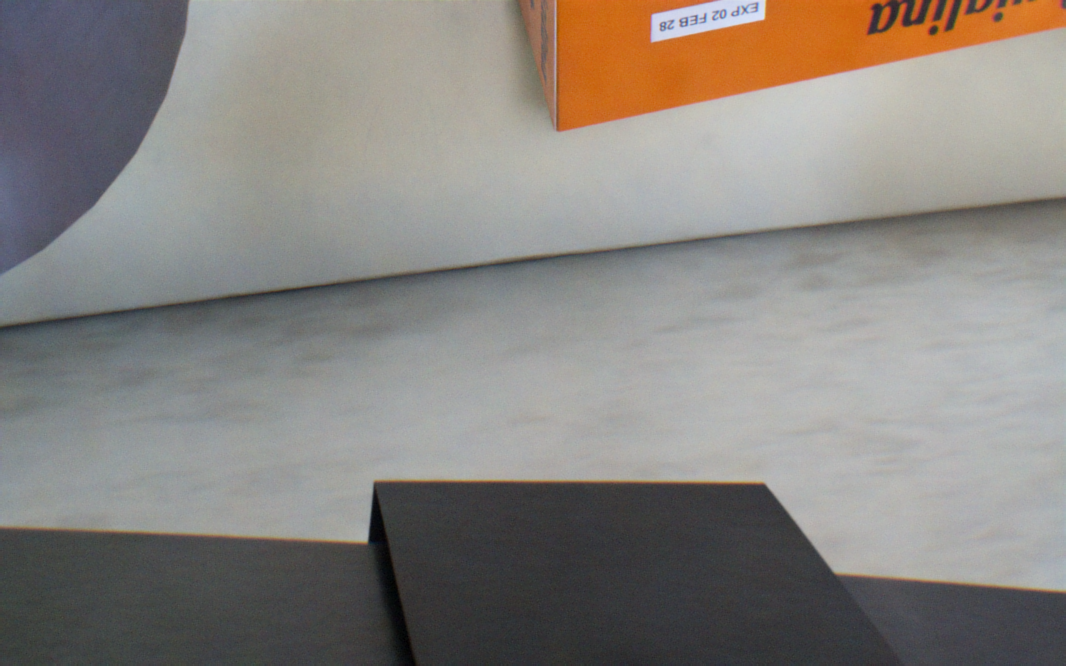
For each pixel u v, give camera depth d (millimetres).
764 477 717
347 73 703
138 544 58
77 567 56
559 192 748
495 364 738
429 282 758
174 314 742
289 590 55
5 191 625
